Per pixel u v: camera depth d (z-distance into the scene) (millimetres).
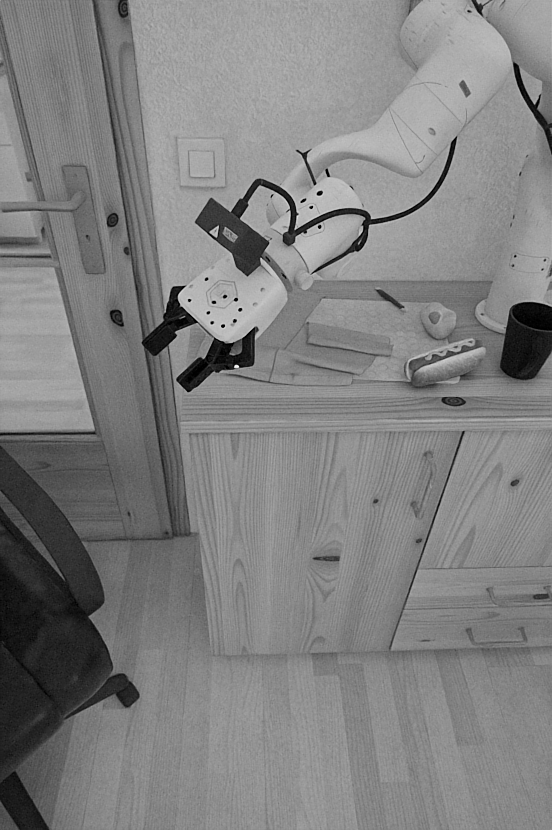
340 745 1330
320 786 1267
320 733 1348
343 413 889
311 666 1466
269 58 933
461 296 1167
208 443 911
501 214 1126
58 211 992
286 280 689
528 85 975
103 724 1349
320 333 1029
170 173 1048
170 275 1185
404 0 888
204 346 1000
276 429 883
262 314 665
